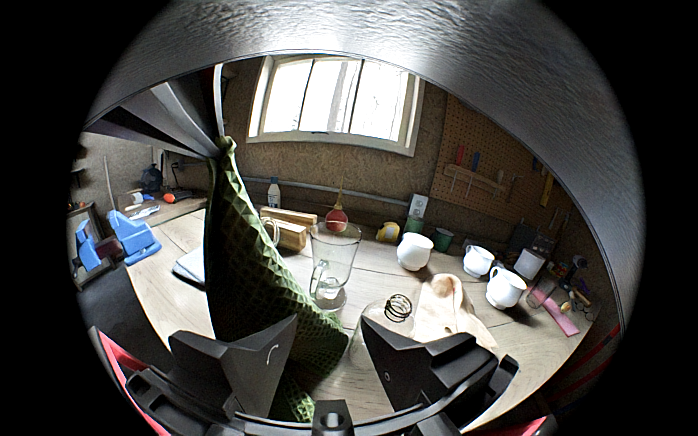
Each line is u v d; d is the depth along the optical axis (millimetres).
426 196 565
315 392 85
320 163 565
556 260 470
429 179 537
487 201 504
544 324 117
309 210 625
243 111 481
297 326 91
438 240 482
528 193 436
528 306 192
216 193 51
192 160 609
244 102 460
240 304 68
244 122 506
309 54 395
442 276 286
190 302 117
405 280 313
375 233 561
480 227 577
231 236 56
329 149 539
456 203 533
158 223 255
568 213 360
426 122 450
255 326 75
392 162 533
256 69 381
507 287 198
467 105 352
